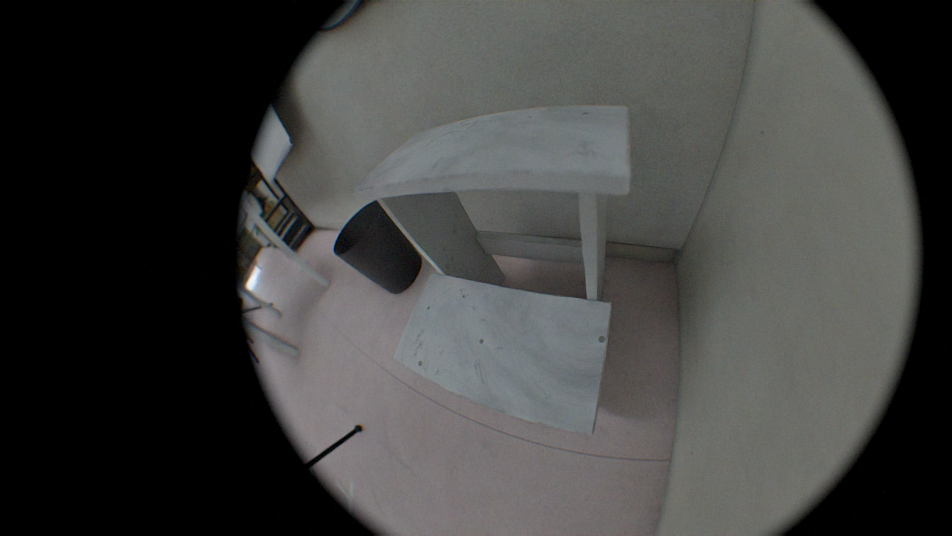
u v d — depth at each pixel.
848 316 0.083
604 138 0.178
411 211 0.301
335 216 0.900
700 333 0.397
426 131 0.295
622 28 0.222
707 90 0.271
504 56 0.279
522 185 0.163
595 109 0.240
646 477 0.323
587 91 0.325
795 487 0.057
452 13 0.196
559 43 0.257
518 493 0.309
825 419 0.071
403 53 0.244
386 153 0.478
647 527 0.234
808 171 0.136
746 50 0.187
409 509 0.216
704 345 0.366
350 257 0.443
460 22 0.214
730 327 0.286
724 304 0.319
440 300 0.369
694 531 0.133
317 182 0.626
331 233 1.037
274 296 0.675
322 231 1.097
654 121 0.347
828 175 0.109
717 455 0.199
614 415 0.429
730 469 0.157
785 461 0.088
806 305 0.137
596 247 0.243
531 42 0.257
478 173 0.160
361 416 0.370
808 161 0.133
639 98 0.318
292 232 0.923
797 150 0.148
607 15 0.207
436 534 0.183
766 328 0.197
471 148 0.196
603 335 0.318
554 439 0.400
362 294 0.674
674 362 0.493
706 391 0.308
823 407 0.079
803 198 0.149
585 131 0.191
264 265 1.042
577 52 0.267
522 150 0.175
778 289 0.187
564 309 0.348
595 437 0.399
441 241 0.389
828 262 0.114
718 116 0.302
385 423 0.377
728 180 0.330
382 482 0.247
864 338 0.062
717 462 0.191
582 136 0.184
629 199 0.514
